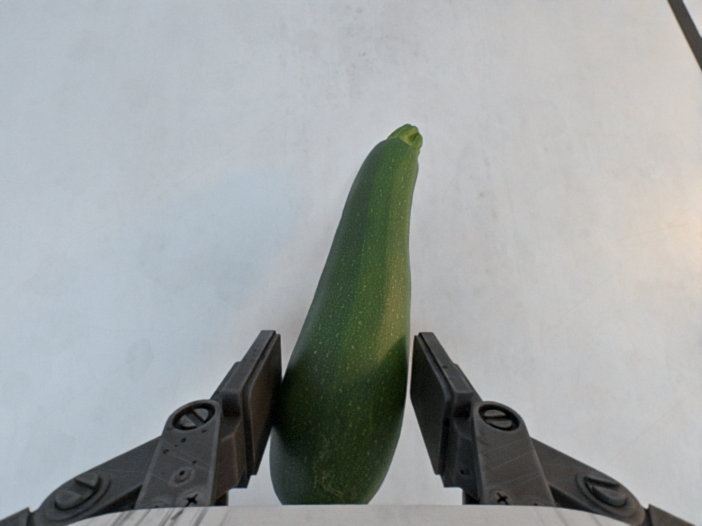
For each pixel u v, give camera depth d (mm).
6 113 229
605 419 183
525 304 199
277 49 246
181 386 185
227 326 194
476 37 251
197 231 209
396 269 128
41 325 193
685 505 173
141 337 192
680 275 205
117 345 190
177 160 221
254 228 210
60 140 224
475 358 191
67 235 207
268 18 254
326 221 211
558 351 192
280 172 220
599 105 237
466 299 200
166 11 254
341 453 89
